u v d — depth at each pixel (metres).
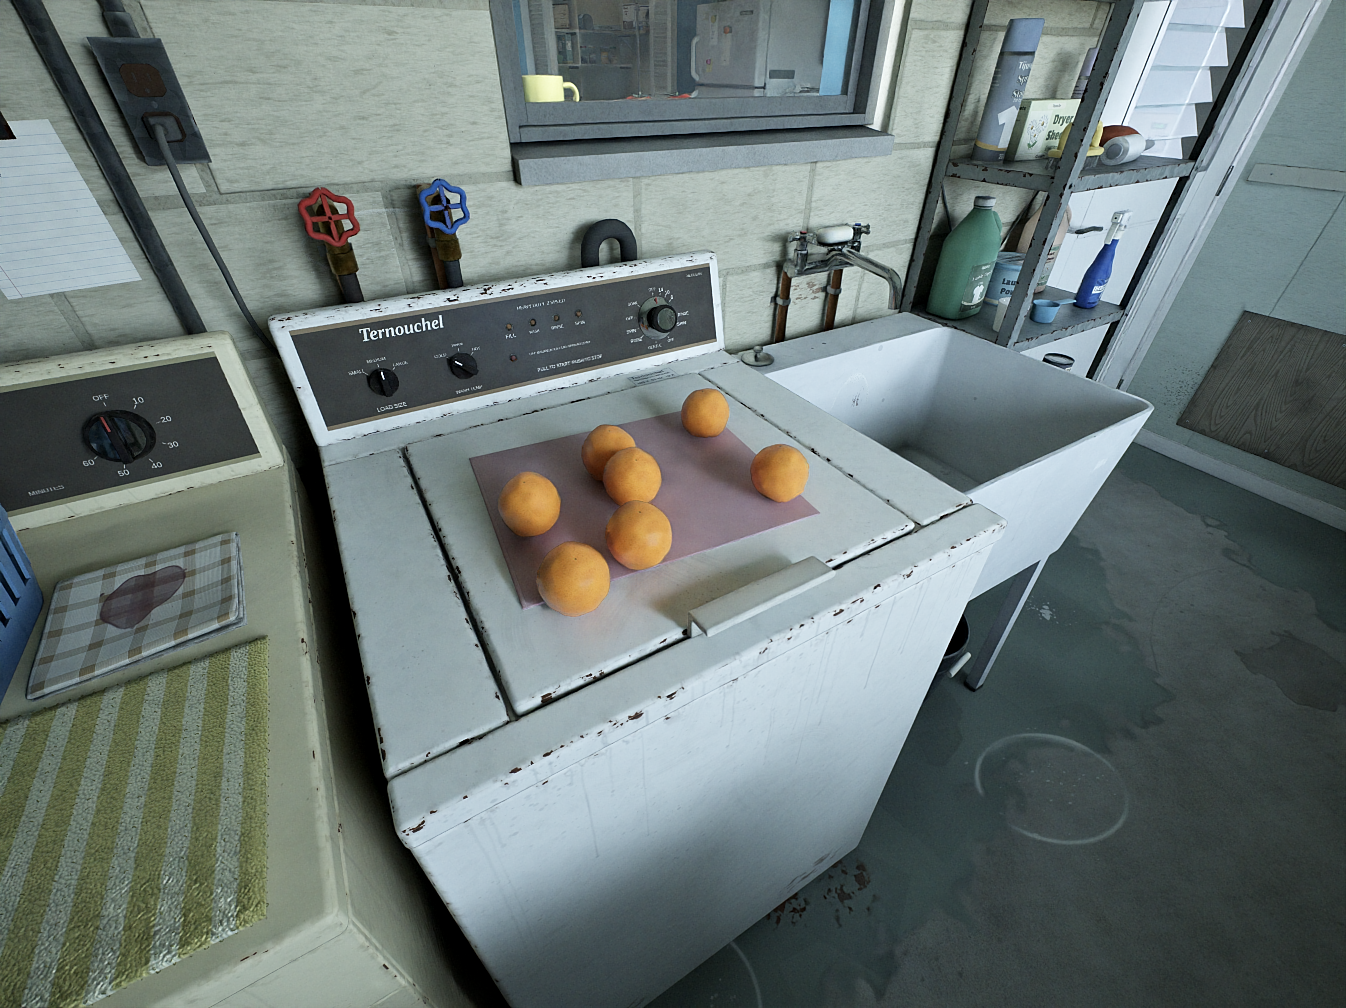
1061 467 0.941
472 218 0.891
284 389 0.883
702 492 0.707
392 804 0.416
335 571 0.858
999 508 0.903
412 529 0.659
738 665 0.521
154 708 0.470
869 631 0.644
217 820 0.401
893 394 1.364
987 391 1.288
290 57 0.699
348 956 0.399
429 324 0.816
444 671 0.505
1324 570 1.936
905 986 1.057
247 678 0.493
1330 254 1.929
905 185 1.302
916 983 1.060
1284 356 2.093
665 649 0.527
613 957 0.781
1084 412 1.129
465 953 0.795
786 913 1.146
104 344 0.750
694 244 1.110
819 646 0.598
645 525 0.559
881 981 1.062
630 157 0.939
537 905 0.578
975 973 1.072
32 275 0.684
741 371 1.003
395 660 0.514
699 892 0.825
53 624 0.532
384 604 0.567
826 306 1.372
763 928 1.126
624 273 0.934
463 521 0.664
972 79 1.241
